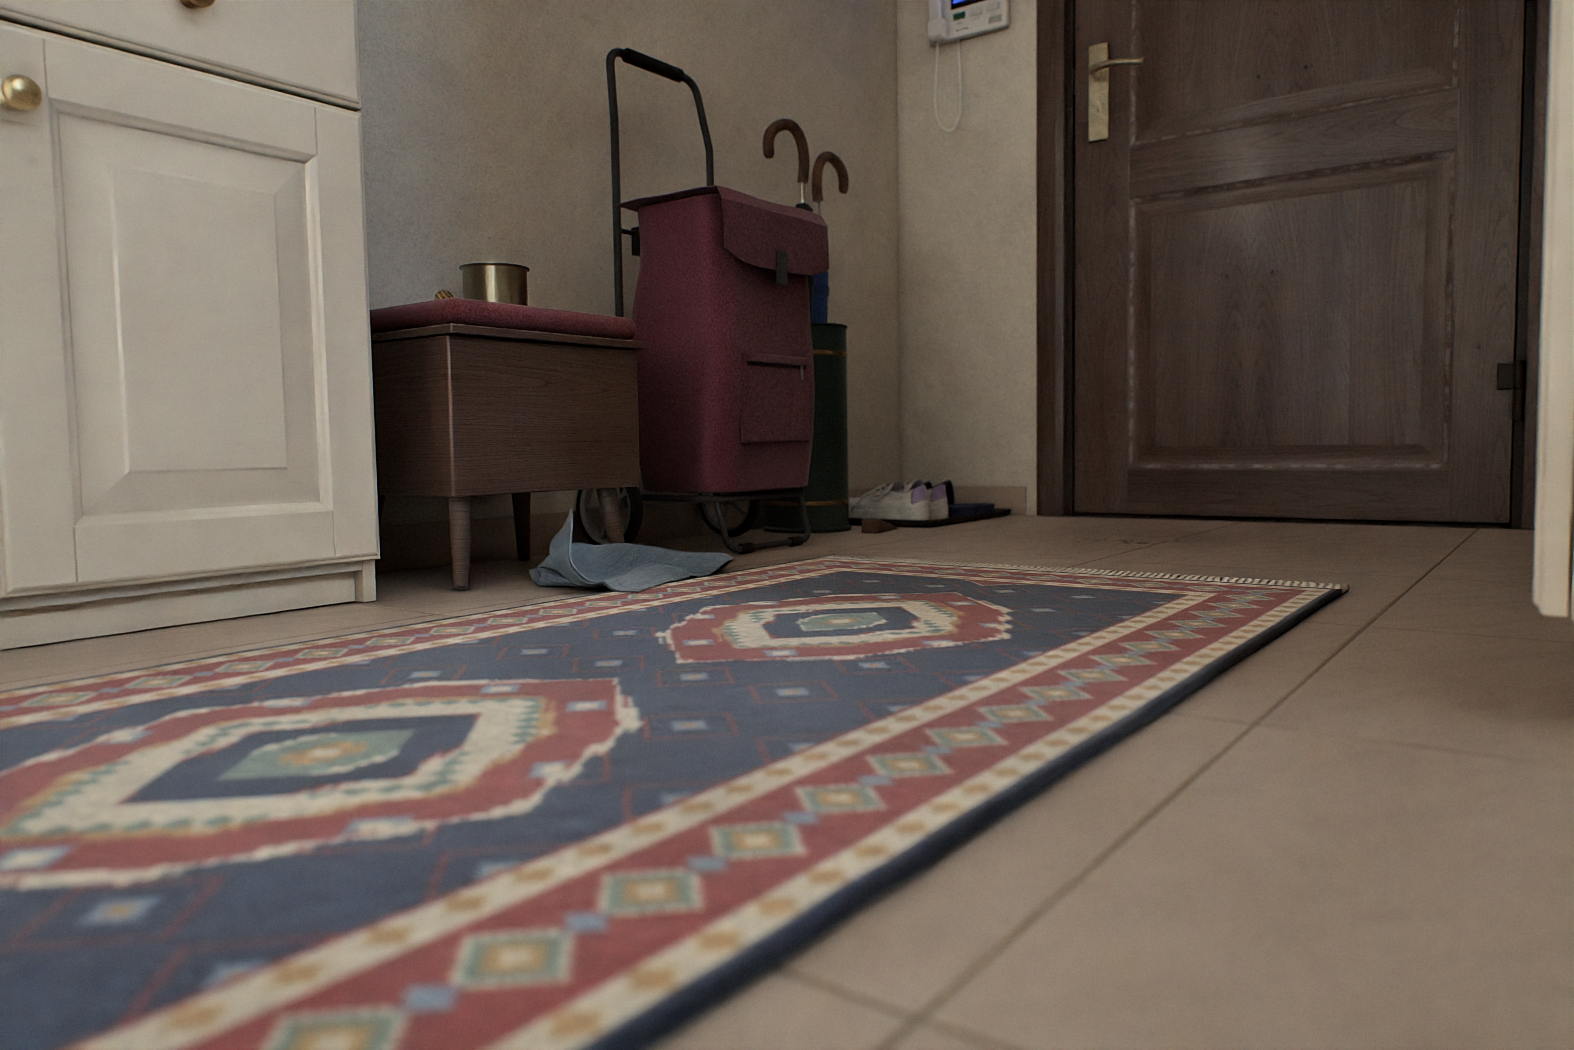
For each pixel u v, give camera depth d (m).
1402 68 2.257
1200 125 2.509
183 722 0.754
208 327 1.203
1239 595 1.276
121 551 1.137
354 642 1.058
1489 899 0.452
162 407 1.166
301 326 1.295
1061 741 0.671
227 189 1.215
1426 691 0.819
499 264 1.662
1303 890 0.464
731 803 0.565
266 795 0.590
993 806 0.553
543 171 1.982
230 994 0.374
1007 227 2.802
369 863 0.491
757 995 0.383
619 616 1.194
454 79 1.823
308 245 1.301
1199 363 2.541
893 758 0.640
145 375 1.152
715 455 1.895
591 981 0.379
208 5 1.164
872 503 2.576
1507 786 0.596
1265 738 0.699
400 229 1.748
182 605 1.228
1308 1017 0.363
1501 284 2.177
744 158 2.447
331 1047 0.339
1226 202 2.483
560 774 0.620
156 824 0.547
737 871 0.474
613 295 2.132
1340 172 2.341
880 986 0.388
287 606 1.328
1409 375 2.285
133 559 1.146
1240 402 2.491
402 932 0.419
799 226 1.995
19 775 0.635
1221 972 0.394
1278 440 2.447
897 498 2.540
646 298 1.953
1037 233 2.742
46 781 0.622
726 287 1.876
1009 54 2.769
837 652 0.968
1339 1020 0.361
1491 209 2.179
